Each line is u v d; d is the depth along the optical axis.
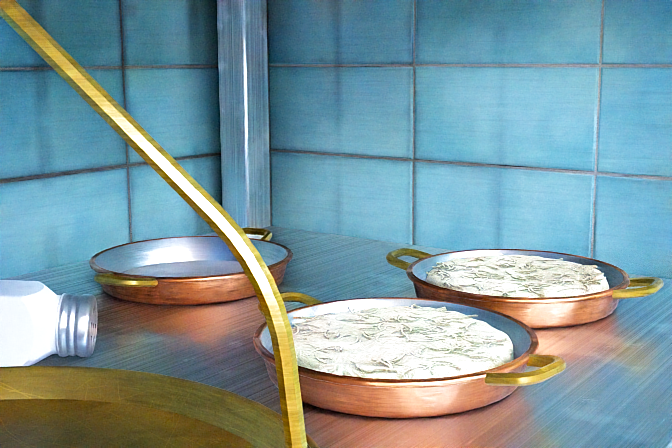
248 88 0.979
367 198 1.006
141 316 0.669
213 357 0.576
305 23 1.020
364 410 0.474
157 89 0.954
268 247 0.816
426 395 0.468
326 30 1.005
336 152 1.022
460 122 0.924
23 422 0.465
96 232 0.907
